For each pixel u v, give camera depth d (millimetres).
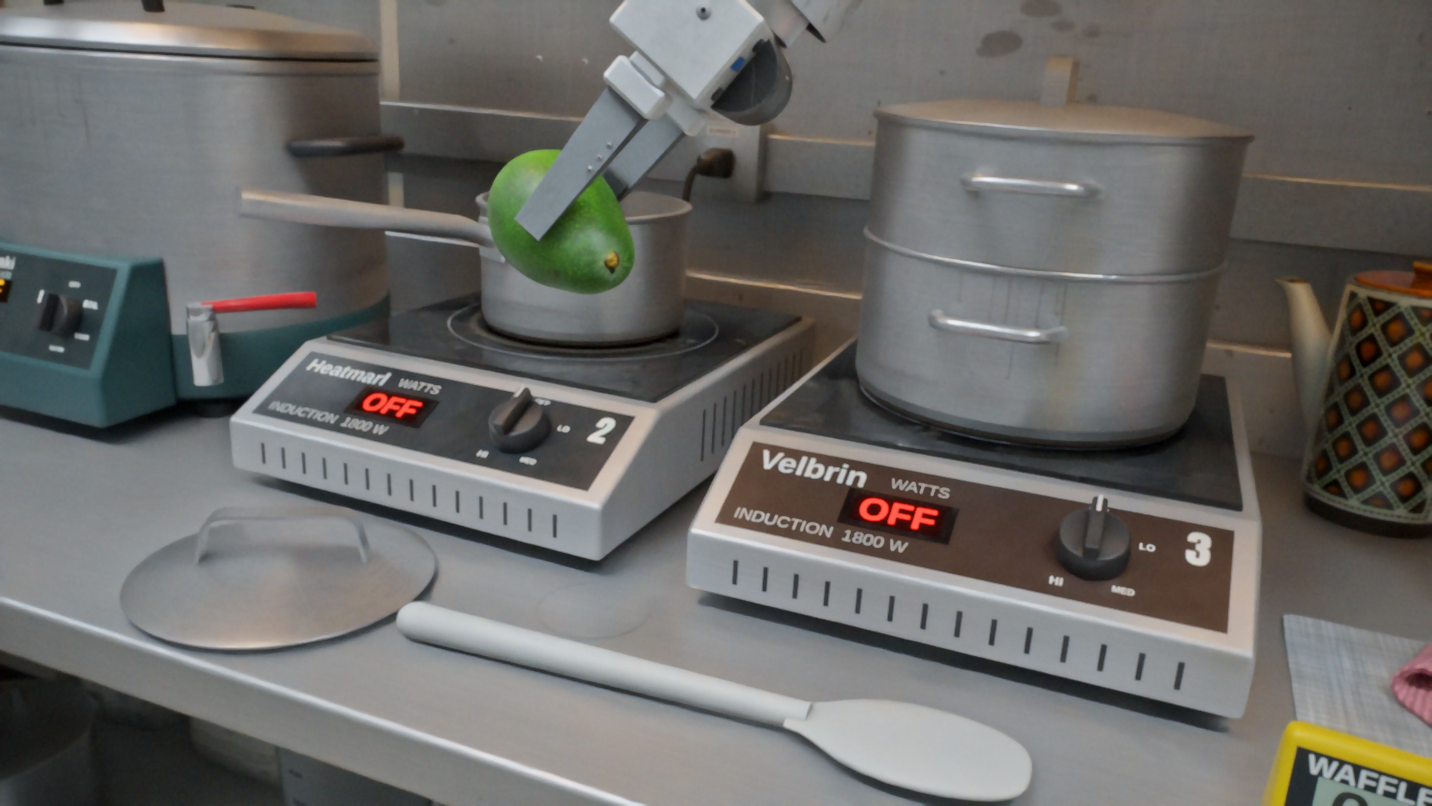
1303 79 991
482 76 1315
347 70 1006
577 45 1257
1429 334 829
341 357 885
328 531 755
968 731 571
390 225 846
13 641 687
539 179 469
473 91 1325
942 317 697
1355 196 974
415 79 1353
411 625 649
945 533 668
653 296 924
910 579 650
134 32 891
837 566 665
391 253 1406
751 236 1235
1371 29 962
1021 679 653
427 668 631
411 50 1344
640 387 820
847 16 460
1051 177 682
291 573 694
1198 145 682
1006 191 656
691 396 830
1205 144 682
